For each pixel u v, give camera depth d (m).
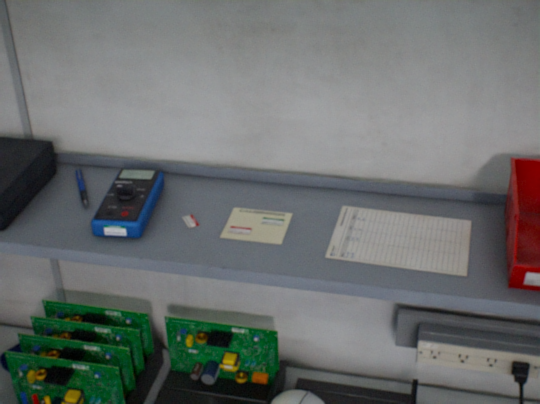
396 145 1.362
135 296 1.687
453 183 1.375
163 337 1.731
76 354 1.504
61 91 1.462
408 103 1.317
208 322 1.547
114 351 1.500
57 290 1.728
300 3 1.271
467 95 1.287
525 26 1.209
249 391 1.585
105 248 1.240
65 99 1.470
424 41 1.257
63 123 1.499
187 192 1.377
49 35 1.407
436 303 1.131
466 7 1.214
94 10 1.362
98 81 1.433
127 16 1.353
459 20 1.227
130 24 1.360
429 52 1.264
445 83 1.285
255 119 1.399
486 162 1.340
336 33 1.283
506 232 1.229
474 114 1.301
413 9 1.234
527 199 1.272
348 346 1.622
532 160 1.236
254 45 1.327
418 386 1.602
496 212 1.296
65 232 1.282
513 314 1.110
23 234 1.280
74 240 1.261
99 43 1.393
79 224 1.301
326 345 1.635
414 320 1.485
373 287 1.142
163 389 1.596
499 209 1.303
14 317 1.808
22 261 1.711
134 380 1.611
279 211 1.317
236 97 1.385
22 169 1.332
